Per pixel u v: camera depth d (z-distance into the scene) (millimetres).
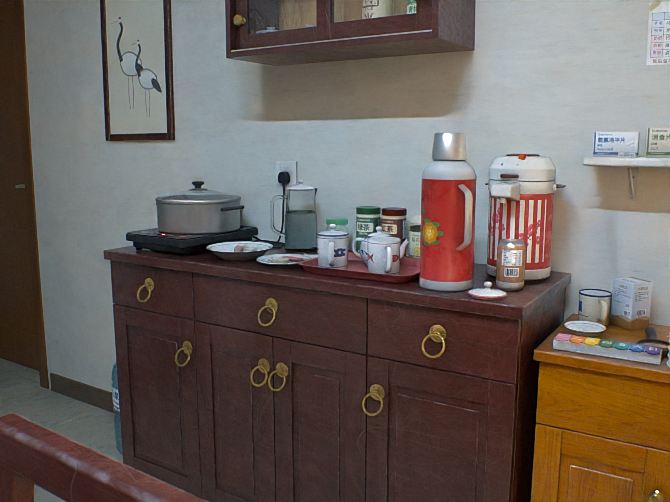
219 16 2265
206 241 1993
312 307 1668
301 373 1721
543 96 1703
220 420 1913
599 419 1366
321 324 1659
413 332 1517
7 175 3318
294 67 2121
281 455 1795
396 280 1582
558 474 1431
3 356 3582
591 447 1383
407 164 1946
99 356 2905
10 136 3260
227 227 2079
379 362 1579
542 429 1438
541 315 1527
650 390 1302
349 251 2057
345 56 1919
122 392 2148
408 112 1921
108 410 2904
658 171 1575
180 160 2461
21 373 3374
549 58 1681
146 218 2608
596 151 1565
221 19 2262
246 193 2304
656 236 1597
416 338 1514
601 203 1659
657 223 1592
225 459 1925
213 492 1970
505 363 1403
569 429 1413
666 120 1550
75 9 2686
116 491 527
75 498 566
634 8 1554
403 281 1585
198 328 1907
